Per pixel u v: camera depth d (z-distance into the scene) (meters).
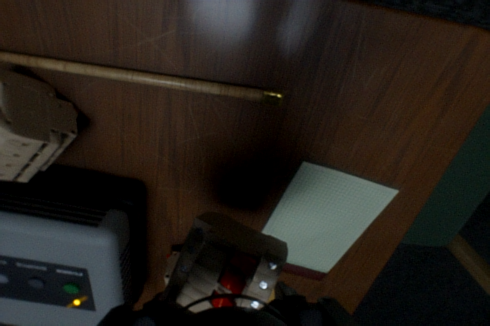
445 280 1.580
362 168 0.331
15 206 0.285
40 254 0.294
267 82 0.281
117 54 0.274
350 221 0.374
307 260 0.425
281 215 0.376
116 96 0.299
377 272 0.438
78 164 0.354
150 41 0.266
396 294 1.685
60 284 0.322
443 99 0.279
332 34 0.252
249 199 0.369
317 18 0.246
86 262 0.297
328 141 0.314
